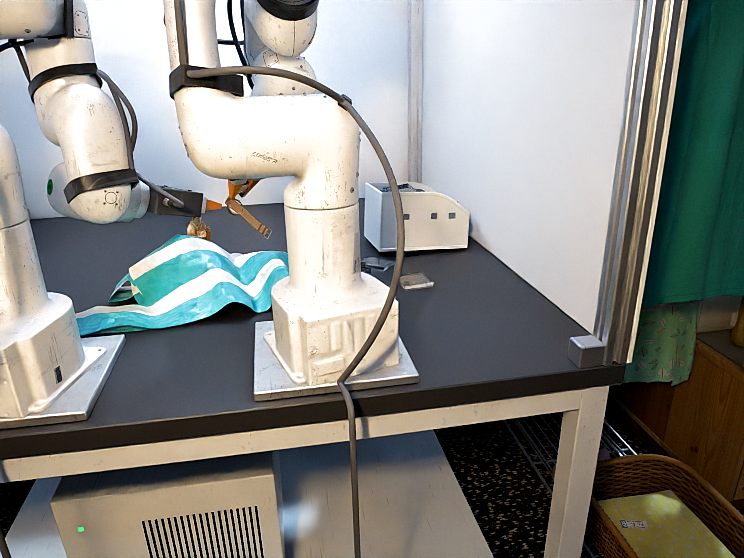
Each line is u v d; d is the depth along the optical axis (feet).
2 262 1.723
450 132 3.845
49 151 4.161
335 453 4.592
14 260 1.751
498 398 1.999
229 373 2.046
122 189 2.307
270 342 2.158
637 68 1.727
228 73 1.586
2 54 3.878
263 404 1.853
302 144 1.744
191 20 1.622
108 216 2.296
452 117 3.776
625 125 1.793
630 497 4.307
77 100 2.128
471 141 3.461
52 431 1.725
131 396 1.908
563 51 2.306
